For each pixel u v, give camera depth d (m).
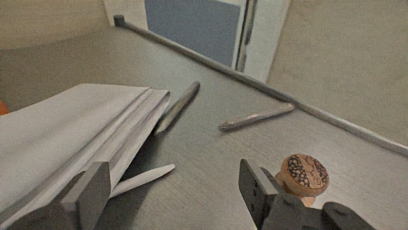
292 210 0.083
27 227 0.072
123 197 0.209
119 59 0.392
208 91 0.338
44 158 0.150
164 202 0.208
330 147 0.268
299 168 0.182
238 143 0.265
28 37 0.419
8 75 0.337
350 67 1.348
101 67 0.370
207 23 1.685
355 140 0.279
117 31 0.477
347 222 0.079
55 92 0.316
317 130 0.289
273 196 0.095
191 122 0.287
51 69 0.358
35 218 0.073
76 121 0.189
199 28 1.753
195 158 0.246
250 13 1.509
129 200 0.207
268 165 0.244
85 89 0.276
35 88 0.320
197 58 0.401
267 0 1.309
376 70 1.279
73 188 0.091
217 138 0.269
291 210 0.083
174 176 0.228
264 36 1.447
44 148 0.156
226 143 0.264
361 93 1.388
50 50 0.401
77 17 0.458
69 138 0.171
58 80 0.337
